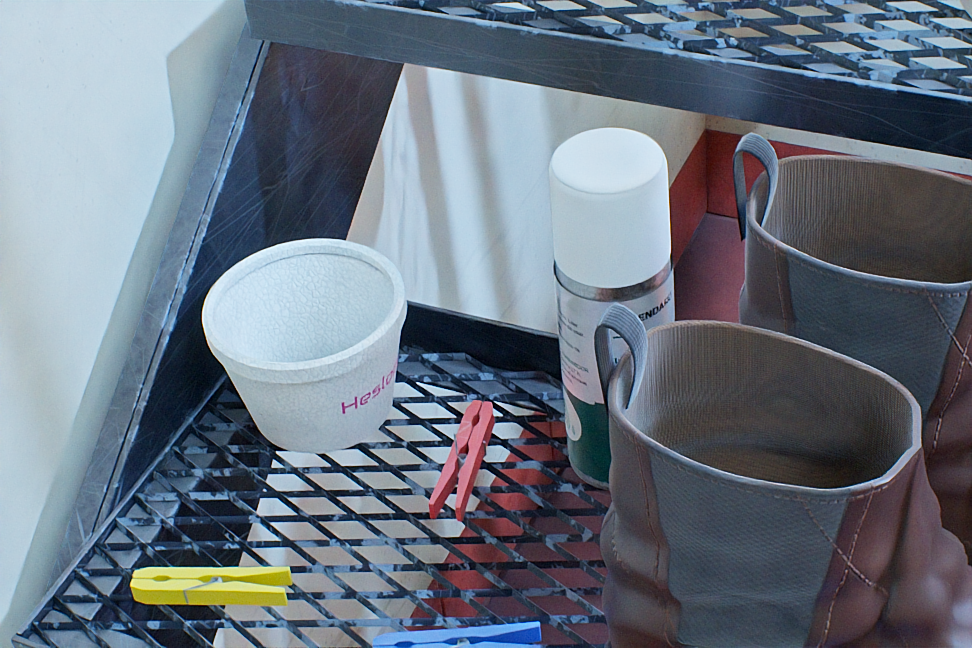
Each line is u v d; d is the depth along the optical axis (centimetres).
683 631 62.9
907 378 66.7
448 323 90.3
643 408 63.9
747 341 62.7
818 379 62.3
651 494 59.7
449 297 130.0
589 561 79.3
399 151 117.3
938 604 59.8
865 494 56.3
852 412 62.4
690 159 180.4
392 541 81.4
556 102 142.1
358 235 114.2
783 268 66.1
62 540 89.9
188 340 87.8
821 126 76.2
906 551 58.8
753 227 66.5
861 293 64.8
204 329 83.3
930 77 74.7
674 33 79.4
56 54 81.6
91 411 90.0
